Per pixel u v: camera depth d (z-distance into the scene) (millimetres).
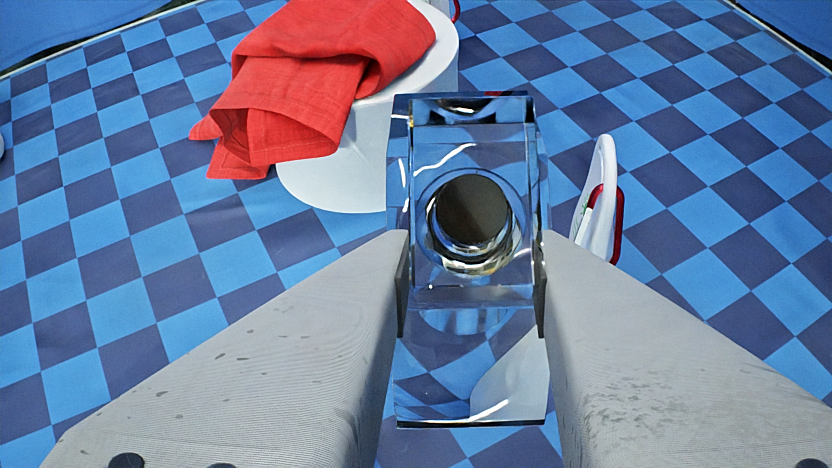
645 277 420
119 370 389
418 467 344
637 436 78
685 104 536
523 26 621
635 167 488
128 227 470
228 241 457
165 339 404
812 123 515
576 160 496
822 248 427
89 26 653
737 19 625
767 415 79
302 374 95
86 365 391
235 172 502
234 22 653
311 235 458
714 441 75
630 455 74
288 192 487
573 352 102
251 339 106
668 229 446
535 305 142
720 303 403
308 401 88
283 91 402
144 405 85
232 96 426
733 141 503
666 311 112
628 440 77
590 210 353
